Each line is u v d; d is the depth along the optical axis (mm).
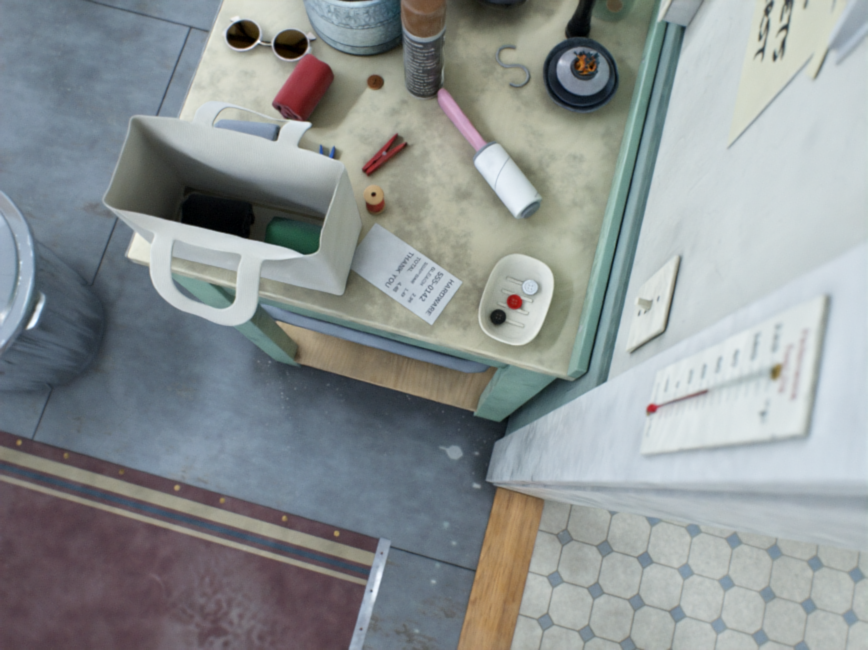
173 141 889
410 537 1817
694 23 865
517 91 1089
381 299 1019
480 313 991
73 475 1836
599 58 1058
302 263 915
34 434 1864
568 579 1799
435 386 1782
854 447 265
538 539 1819
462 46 1104
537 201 1014
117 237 1975
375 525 1822
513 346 1007
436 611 1780
